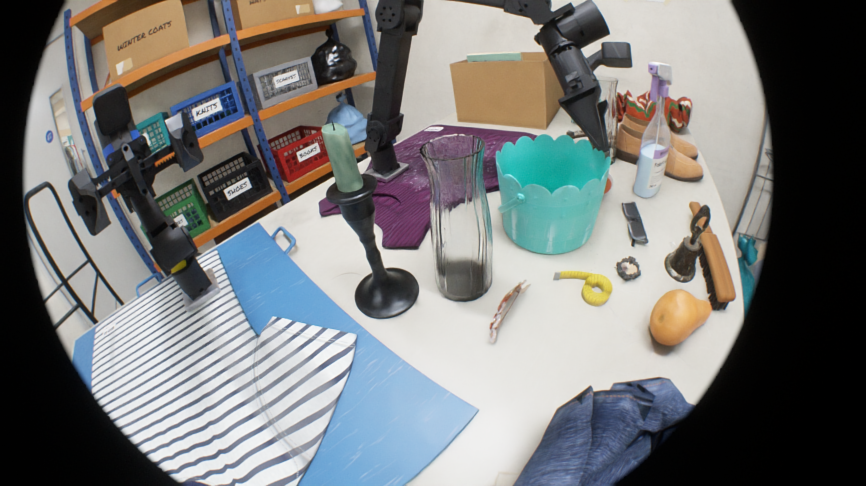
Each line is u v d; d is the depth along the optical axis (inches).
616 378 6.50
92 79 29.58
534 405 7.14
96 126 7.26
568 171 17.50
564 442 3.53
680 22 19.92
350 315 13.56
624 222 14.23
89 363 6.95
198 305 14.07
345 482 5.22
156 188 48.84
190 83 50.85
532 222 13.76
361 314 13.53
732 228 20.94
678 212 12.65
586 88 10.49
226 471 4.62
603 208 16.15
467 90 36.00
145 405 6.29
